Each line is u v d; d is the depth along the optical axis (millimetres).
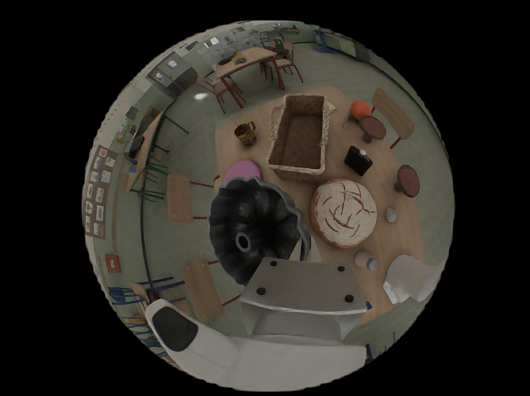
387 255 329
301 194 472
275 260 109
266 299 66
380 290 306
